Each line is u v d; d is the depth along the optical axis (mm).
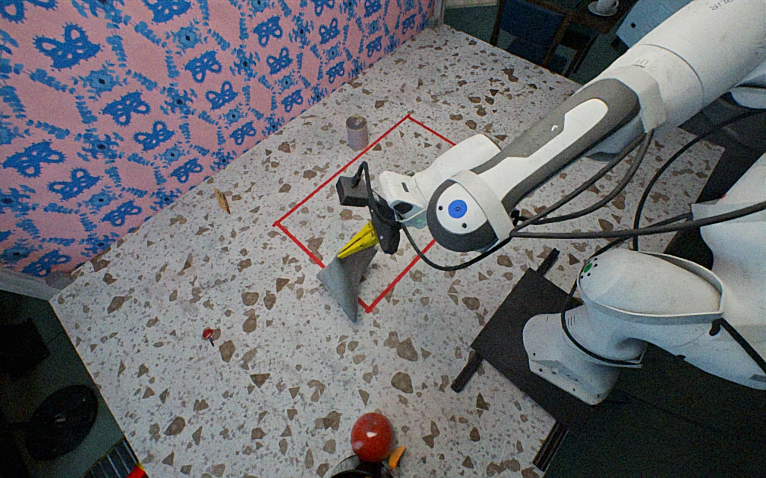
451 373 690
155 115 746
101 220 805
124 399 683
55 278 786
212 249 853
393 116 1079
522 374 661
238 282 805
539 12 1382
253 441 640
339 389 681
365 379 689
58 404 1423
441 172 425
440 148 1004
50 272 790
